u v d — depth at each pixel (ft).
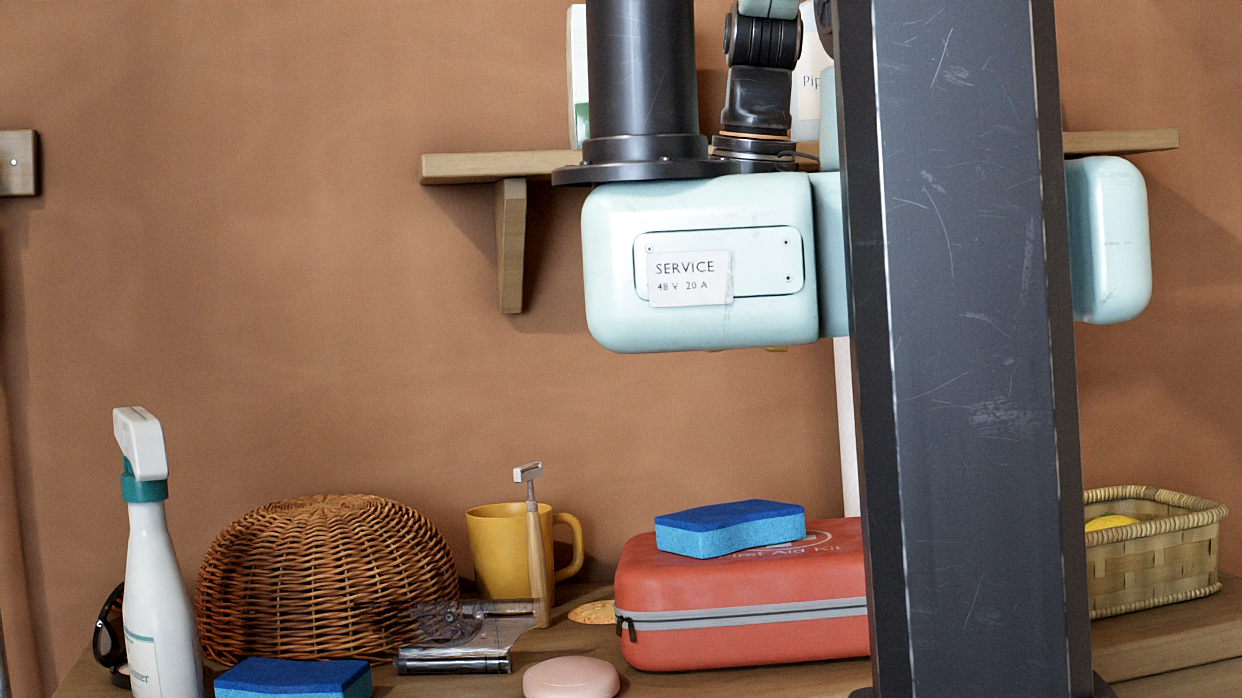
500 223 4.274
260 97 4.274
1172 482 5.295
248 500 4.134
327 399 4.262
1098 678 2.307
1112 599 3.870
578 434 4.543
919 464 2.148
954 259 2.184
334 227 4.325
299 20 4.340
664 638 3.461
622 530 4.561
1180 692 3.687
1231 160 5.509
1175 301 5.367
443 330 4.420
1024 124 2.218
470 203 4.491
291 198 4.283
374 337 4.337
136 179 4.104
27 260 3.949
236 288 4.191
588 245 2.210
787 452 4.788
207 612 3.502
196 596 3.584
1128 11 5.408
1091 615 3.825
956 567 2.143
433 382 4.391
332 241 4.318
